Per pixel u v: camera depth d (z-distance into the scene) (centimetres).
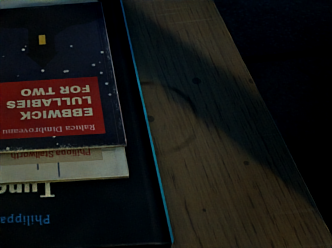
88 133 32.9
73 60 37.1
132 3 43.2
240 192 31.2
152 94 36.7
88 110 34.1
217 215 30.4
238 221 30.0
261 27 71.0
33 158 32.5
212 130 34.3
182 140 34.0
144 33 40.8
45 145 32.6
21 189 31.6
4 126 33.9
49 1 42.2
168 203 31.2
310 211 30.0
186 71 37.8
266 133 33.7
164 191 31.7
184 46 39.5
